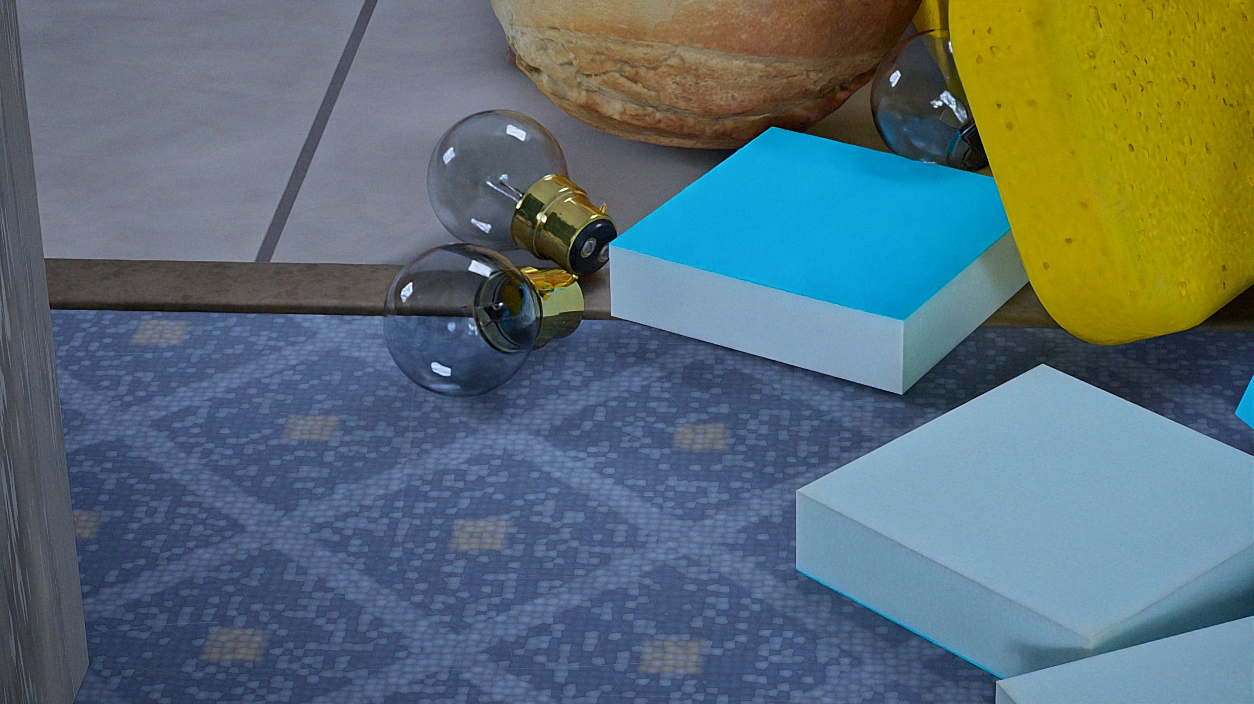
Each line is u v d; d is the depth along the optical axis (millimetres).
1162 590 804
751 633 837
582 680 820
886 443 923
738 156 1032
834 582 853
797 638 834
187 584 865
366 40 1198
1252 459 860
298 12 1224
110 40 1204
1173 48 945
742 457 918
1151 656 778
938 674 818
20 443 764
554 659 828
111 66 1182
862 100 1138
